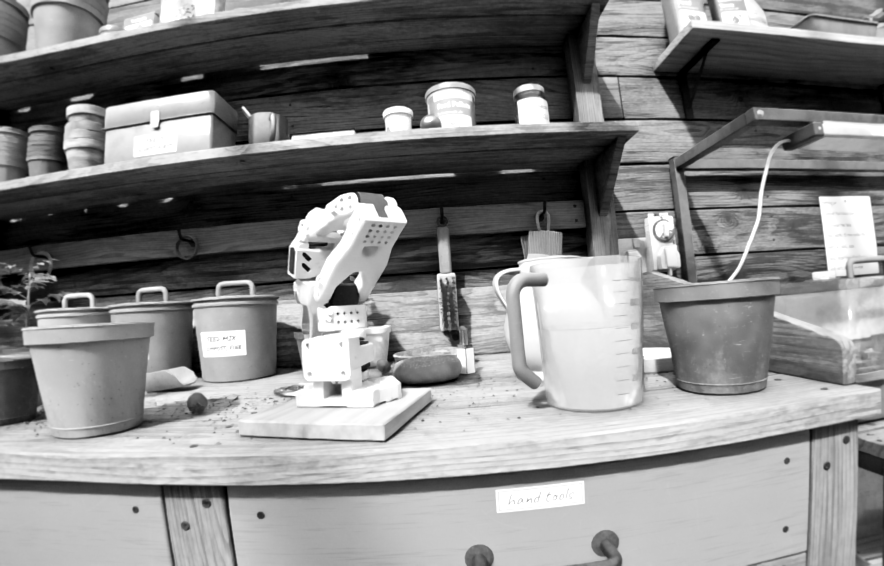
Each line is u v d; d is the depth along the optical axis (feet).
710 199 3.223
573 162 3.040
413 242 3.156
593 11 2.701
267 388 2.082
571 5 2.699
